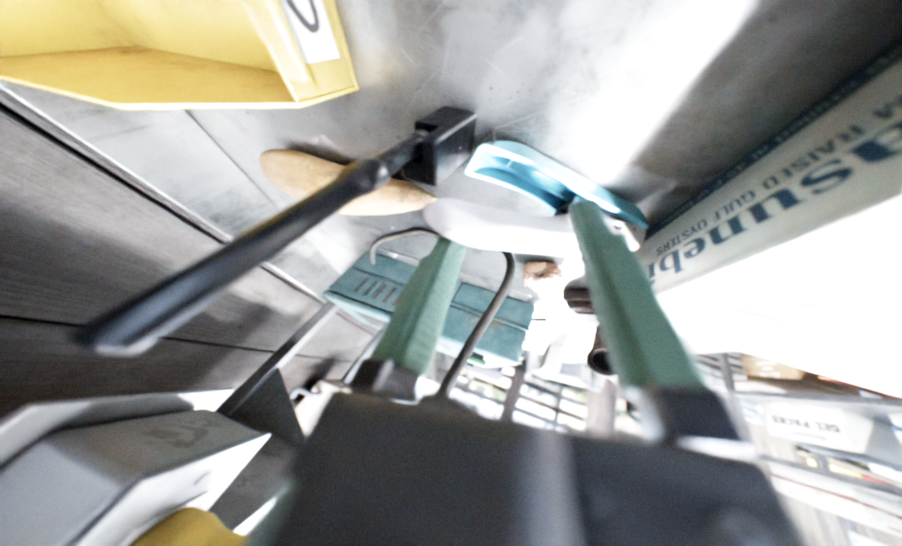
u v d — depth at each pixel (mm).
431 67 128
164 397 124
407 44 122
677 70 98
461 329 318
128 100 111
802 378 1188
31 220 211
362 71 142
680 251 127
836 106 84
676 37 91
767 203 92
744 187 106
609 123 123
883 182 63
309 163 200
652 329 55
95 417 101
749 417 1797
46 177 208
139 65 146
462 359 148
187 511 101
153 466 90
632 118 117
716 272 100
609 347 59
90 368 297
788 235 80
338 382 867
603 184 153
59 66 135
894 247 69
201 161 262
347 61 137
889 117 69
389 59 131
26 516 75
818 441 1051
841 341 111
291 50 101
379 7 113
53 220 221
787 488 1055
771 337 126
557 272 231
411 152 113
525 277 240
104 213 247
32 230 214
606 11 91
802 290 93
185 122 236
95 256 256
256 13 92
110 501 79
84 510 77
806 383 1195
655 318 56
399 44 123
